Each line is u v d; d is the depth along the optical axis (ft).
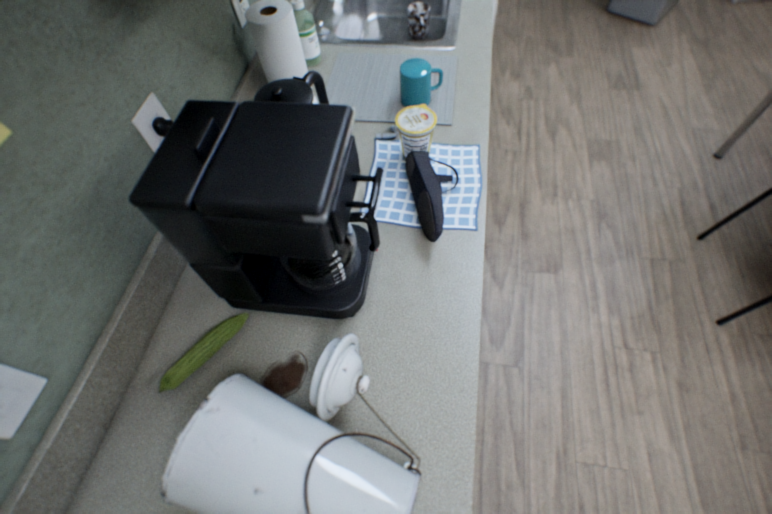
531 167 7.059
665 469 4.581
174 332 2.544
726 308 5.524
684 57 8.390
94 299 2.152
